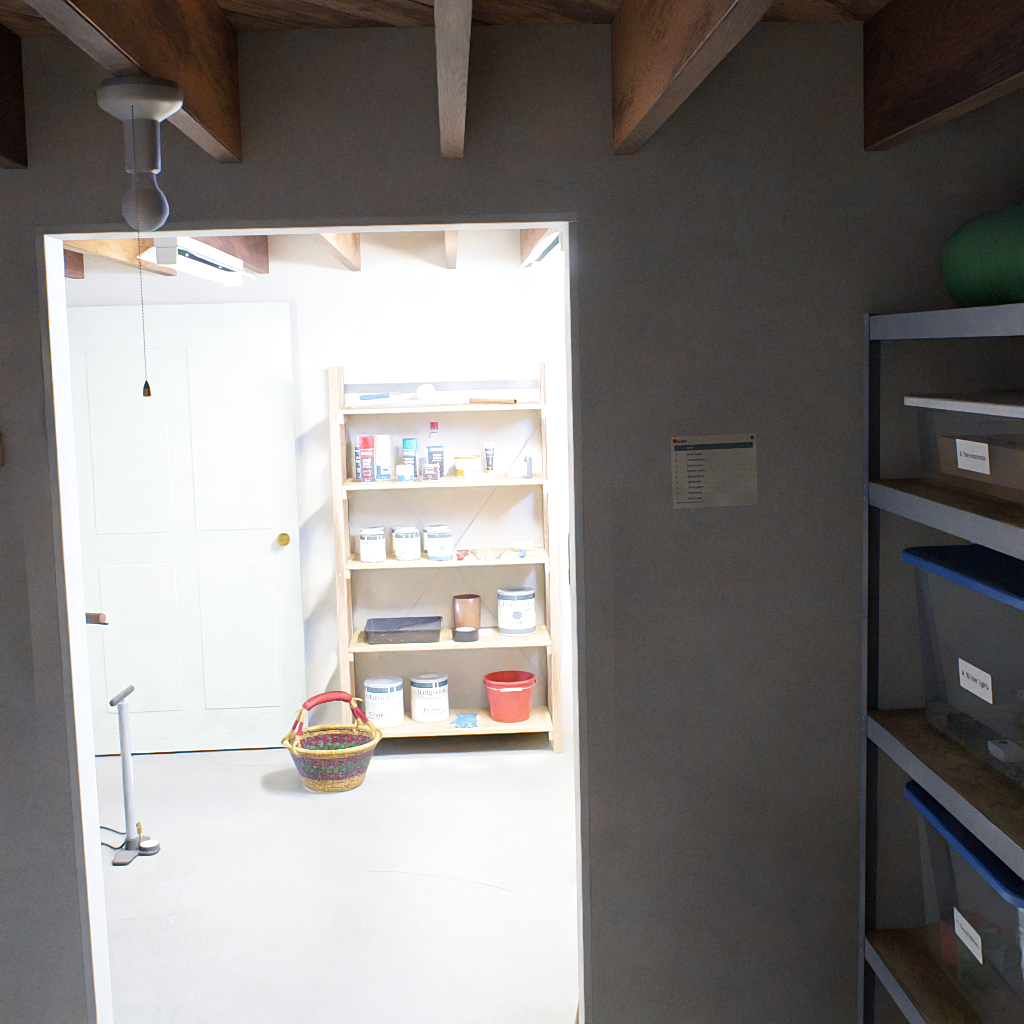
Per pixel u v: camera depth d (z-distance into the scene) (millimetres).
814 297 2607
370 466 5714
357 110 2528
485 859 4618
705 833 2721
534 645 5752
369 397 5772
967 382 2640
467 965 3816
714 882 2734
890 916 2760
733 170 2573
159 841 4863
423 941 3981
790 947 2758
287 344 5778
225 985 3725
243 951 3939
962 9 2059
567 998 3604
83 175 2518
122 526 5805
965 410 2179
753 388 2622
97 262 5847
